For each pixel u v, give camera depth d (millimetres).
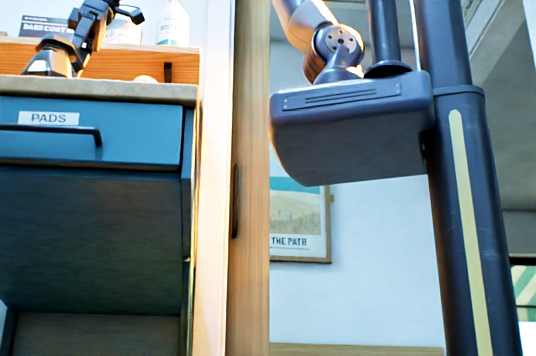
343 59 1457
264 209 2022
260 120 2148
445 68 1367
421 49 1412
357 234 3286
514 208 6556
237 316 1882
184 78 1858
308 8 1508
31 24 1799
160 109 1072
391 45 1294
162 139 1050
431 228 3330
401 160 1405
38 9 2073
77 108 1061
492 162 1269
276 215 3281
